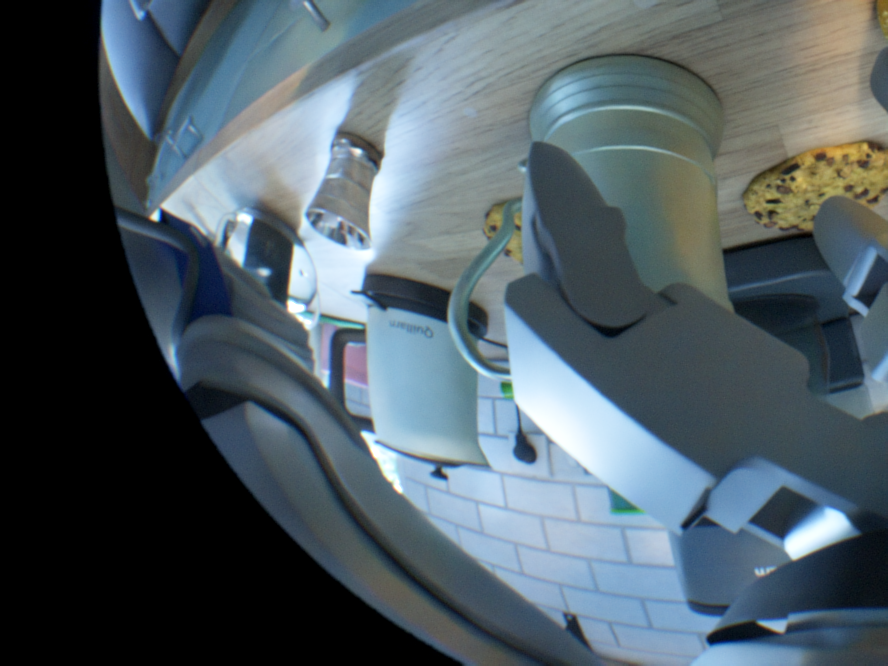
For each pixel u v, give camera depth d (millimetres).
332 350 308
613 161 194
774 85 258
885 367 113
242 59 370
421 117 227
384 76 201
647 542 428
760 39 233
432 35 192
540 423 55
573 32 209
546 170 83
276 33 350
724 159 299
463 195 285
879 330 122
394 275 377
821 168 306
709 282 181
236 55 405
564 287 57
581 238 67
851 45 247
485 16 192
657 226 180
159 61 381
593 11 203
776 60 245
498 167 269
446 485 471
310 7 264
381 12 262
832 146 309
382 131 228
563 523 446
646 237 175
